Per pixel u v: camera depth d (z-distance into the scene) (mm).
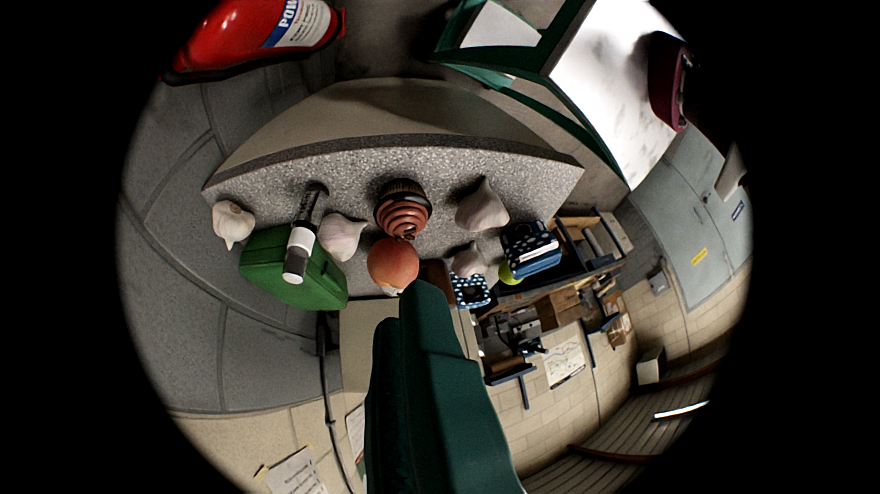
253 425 88
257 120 225
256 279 192
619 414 689
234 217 142
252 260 176
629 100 96
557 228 1732
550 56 90
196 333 80
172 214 65
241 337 177
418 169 196
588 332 1510
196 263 112
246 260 174
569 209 1866
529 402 1151
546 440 825
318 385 379
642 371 849
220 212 127
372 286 434
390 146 170
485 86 757
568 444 711
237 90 130
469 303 383
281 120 255
